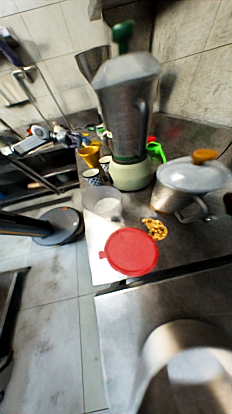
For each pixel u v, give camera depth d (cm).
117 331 19.7
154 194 27.0
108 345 18.8
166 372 16.1
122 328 19.8
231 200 20.2
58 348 68.2
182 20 35.7
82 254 104.0
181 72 42.7
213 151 15.0
